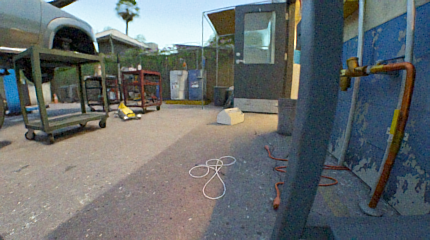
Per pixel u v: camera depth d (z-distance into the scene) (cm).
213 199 57.5
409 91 32.8
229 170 79.9
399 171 43.7
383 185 40.7
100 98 307.5
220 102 398.8
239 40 261.9
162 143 118.6
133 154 96.2
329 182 65.6
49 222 37.4
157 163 85.6
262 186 65.7
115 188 60.4
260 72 264.8
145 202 53.9
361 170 65.6
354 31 71.5
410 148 39.9
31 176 59.3
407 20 34.6
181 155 97.6
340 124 89.3
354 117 74.9
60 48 228.1
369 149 62.0
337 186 61.9
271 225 44.5
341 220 23.3
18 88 96.9
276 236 25.3
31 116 246.0
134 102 255.7
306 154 19.7
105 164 80.5
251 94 279.2
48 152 89.2
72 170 70.5
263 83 267.8
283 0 246.2
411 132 40.1
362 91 68.6
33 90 555.6
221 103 399.9
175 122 196.0
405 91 33.9
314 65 16.9
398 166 44.5
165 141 123.4
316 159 19.6
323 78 17.0
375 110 59.2
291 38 239.5
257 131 157.4
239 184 67.5
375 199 42.7
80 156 87.9
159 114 258.8
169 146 112.6
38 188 52.0
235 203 55.3
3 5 110.2
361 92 69.4
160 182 67.5
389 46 48.8
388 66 39.8
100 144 111.2
